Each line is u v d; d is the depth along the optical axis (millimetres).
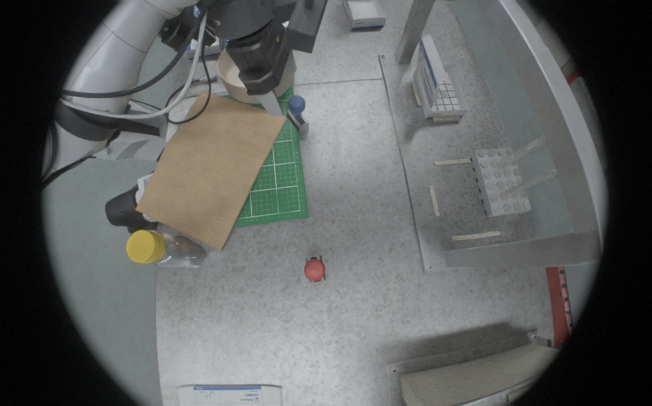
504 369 317
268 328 404
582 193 170
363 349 395
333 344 398
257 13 250
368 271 431
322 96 532
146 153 693
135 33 184
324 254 439
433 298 418
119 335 1129
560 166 191
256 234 448
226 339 398
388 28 594
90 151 213
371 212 461
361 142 502
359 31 589
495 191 349
